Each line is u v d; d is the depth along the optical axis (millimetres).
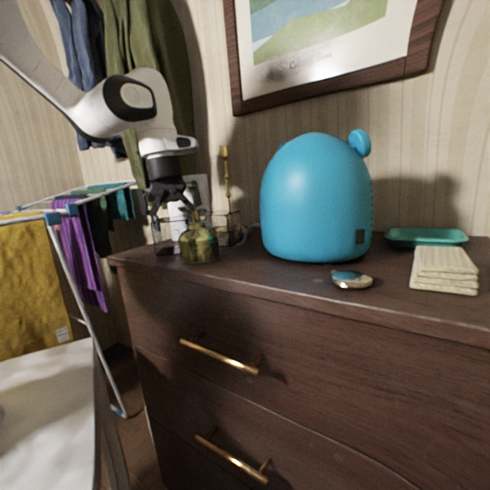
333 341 375
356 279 366
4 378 528
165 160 624
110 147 1159
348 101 639
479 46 507
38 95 1273
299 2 636
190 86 885
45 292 967
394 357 331
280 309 415
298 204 442
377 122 615
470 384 291
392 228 586
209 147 913
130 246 1353
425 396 320
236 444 567
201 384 587
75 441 379
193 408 630
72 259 1123
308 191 431
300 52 661
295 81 687
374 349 344
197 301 529
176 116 833
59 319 1010
